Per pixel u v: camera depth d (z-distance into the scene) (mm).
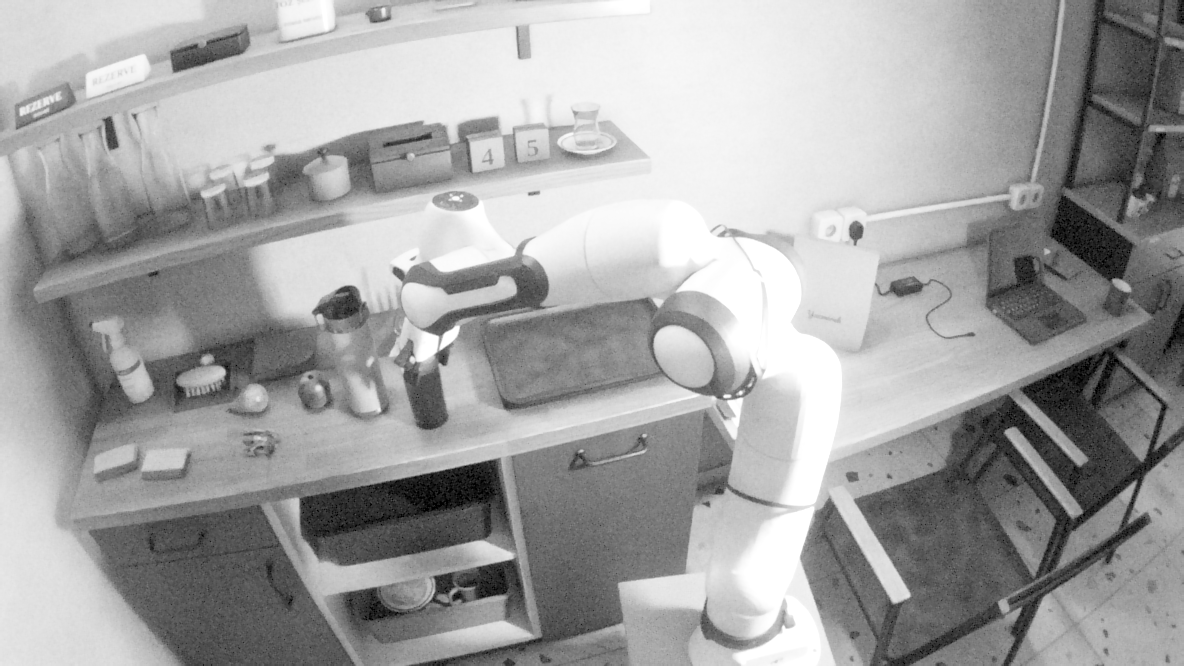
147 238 1149
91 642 1040
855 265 1561
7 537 861
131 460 1132
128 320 1367
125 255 1099
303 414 1288
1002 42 1658
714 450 2200
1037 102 1824
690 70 1472
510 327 1475
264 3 1123
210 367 1336
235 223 1164
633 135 1523
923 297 1819
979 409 2474
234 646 1391
